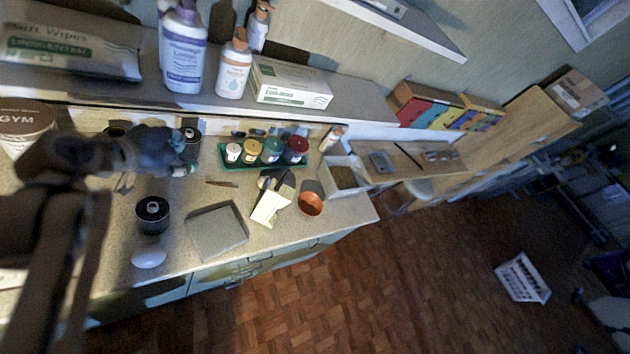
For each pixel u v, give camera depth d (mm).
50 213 268
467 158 2223
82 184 319
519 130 1896
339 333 1694
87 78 469
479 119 1724
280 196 730
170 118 842
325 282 1848
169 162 459
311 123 1189
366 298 1943
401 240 2496
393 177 1524
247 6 664
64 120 711
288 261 1511
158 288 869
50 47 421
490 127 2055
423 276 2372
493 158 2055
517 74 1606
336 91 910
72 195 295
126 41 562
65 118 707
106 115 745
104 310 860
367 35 894
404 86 1189
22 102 565
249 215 883
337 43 876
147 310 1185
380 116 972
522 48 1354
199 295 1425
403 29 592
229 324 1420
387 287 2098
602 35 1567
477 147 2149
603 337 3405
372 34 898
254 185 961
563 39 1432
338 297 1834
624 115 5531
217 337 1361
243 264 1061
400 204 2809
